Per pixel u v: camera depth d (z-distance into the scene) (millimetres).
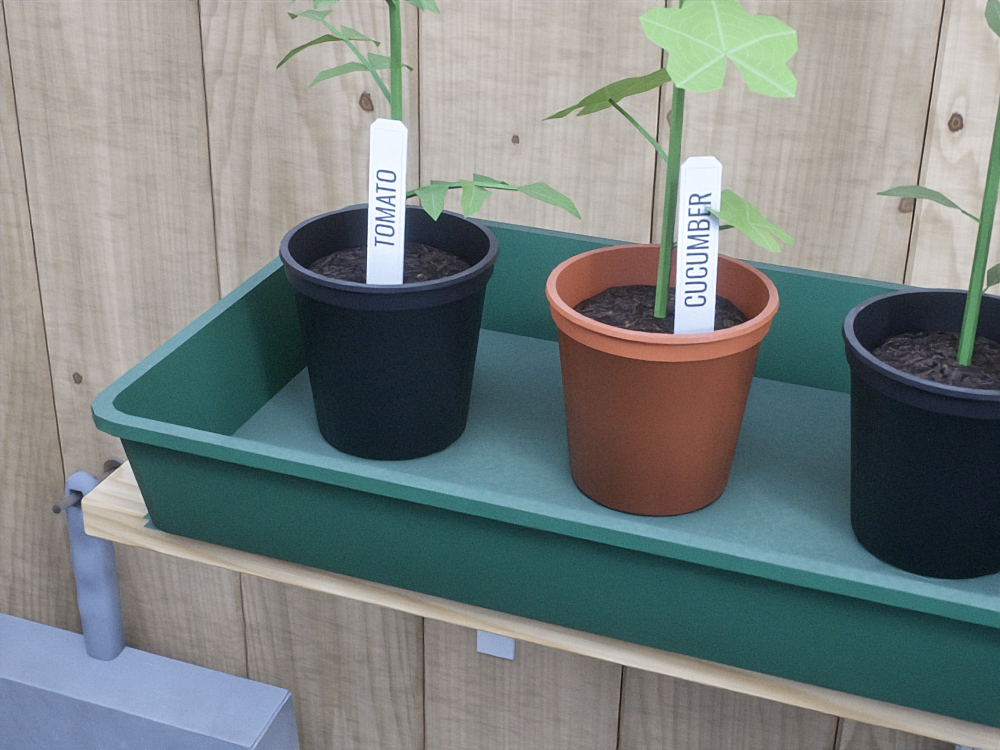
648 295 650
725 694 866
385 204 634
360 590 618
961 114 682
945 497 580
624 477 630
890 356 605
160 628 1005
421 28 758
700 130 729
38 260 908
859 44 686
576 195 766
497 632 602
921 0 668
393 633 934
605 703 898
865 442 596
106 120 848
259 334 714
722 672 572
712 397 610
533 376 750
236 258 856
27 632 996
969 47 669
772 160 723
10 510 1007
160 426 592
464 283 638
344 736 986
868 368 575
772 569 517
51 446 969
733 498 653
